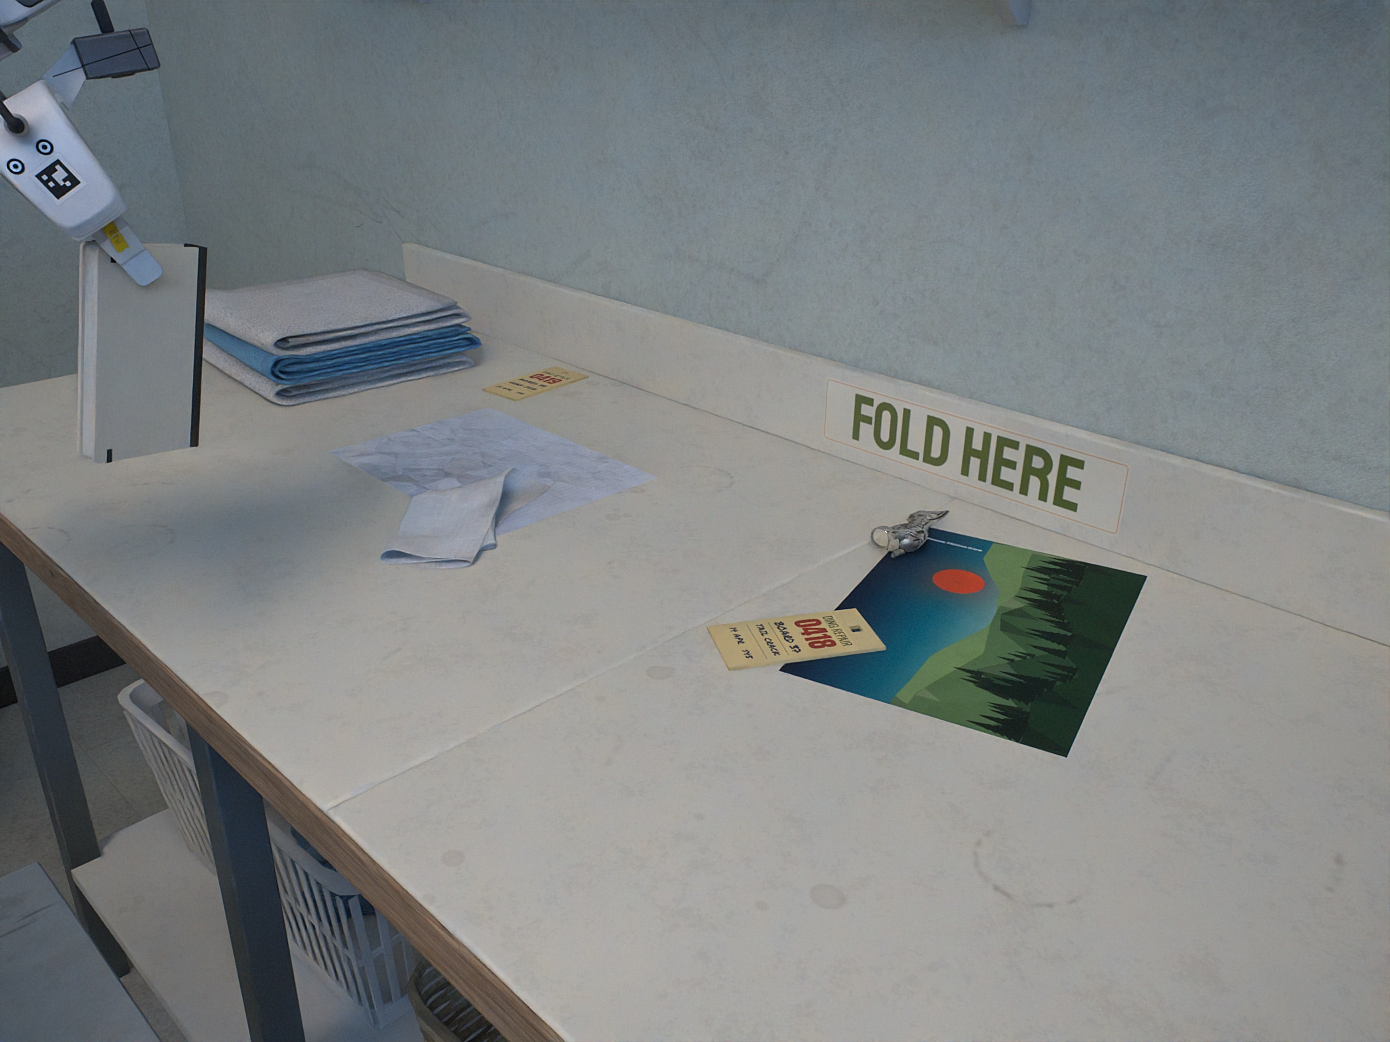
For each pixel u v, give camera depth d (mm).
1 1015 773
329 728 783
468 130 1573
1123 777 743
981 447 1103
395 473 1188
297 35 1818
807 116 1161
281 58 1874
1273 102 858
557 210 1487
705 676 845
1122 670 859
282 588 962
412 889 646
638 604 943
